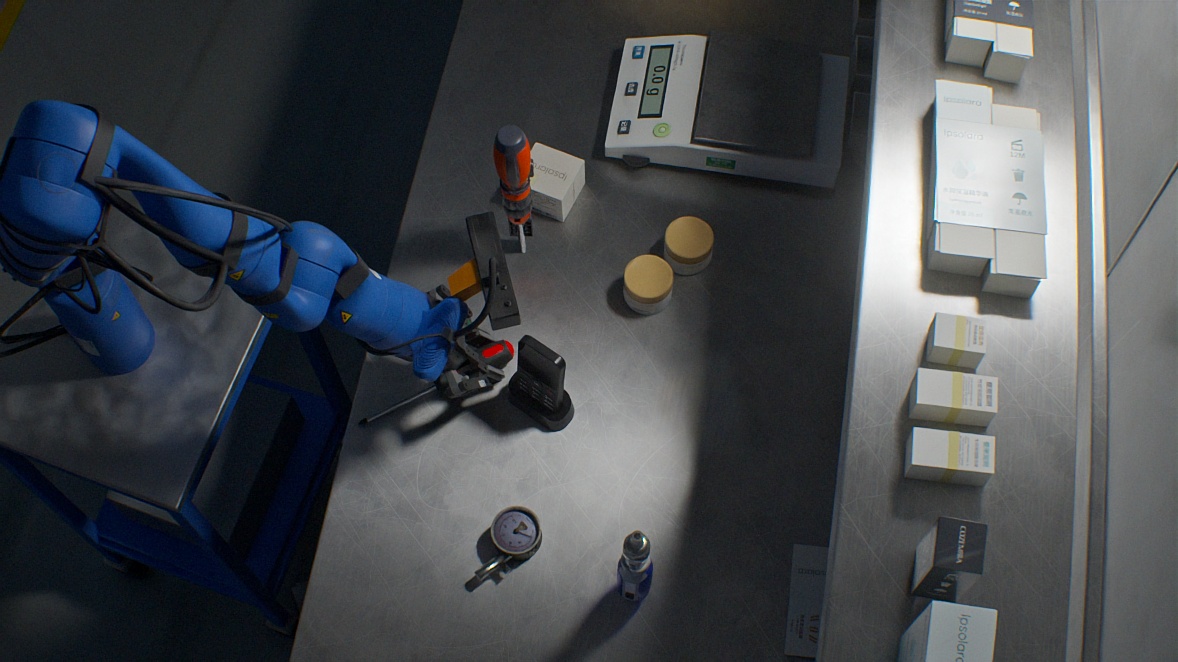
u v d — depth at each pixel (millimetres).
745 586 1460
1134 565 874
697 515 1498
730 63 1674
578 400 1563
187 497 1602
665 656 1428
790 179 1663
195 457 1606
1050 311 1076
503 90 1758
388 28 2753
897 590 978
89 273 1335
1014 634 960
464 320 1396
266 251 1208
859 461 1024
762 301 1613
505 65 1776
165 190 1043
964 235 1071
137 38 2769
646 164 1702
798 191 1680
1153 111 969
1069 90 1175
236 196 2581
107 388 1649
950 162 1101
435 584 1470
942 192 1089
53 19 2806
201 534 1676
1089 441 986
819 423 1542
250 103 2679
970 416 1019
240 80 2706
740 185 1686
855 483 1016
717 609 1450
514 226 1612
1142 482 887
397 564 1481
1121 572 900
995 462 1020
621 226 1663
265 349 2434
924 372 1023
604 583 1466
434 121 1739
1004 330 1070
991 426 1033
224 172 2607
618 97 1703
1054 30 1206
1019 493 1008
